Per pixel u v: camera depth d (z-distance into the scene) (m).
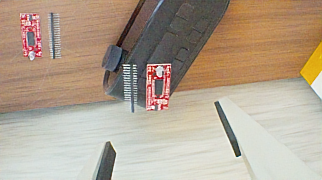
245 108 0.367
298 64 0.373
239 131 0.096
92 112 0.375
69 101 0.360
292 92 0.387
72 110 0.380
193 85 0.370
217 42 0.341
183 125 0.350
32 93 0.346
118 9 0.305
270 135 0.086
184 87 0.370
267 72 0.374
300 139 0.321
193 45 0.265
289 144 0.316
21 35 0.304
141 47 0.259
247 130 0.094
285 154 0.075
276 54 0.360
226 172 0.293
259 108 0.366
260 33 0.341
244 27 0.334
